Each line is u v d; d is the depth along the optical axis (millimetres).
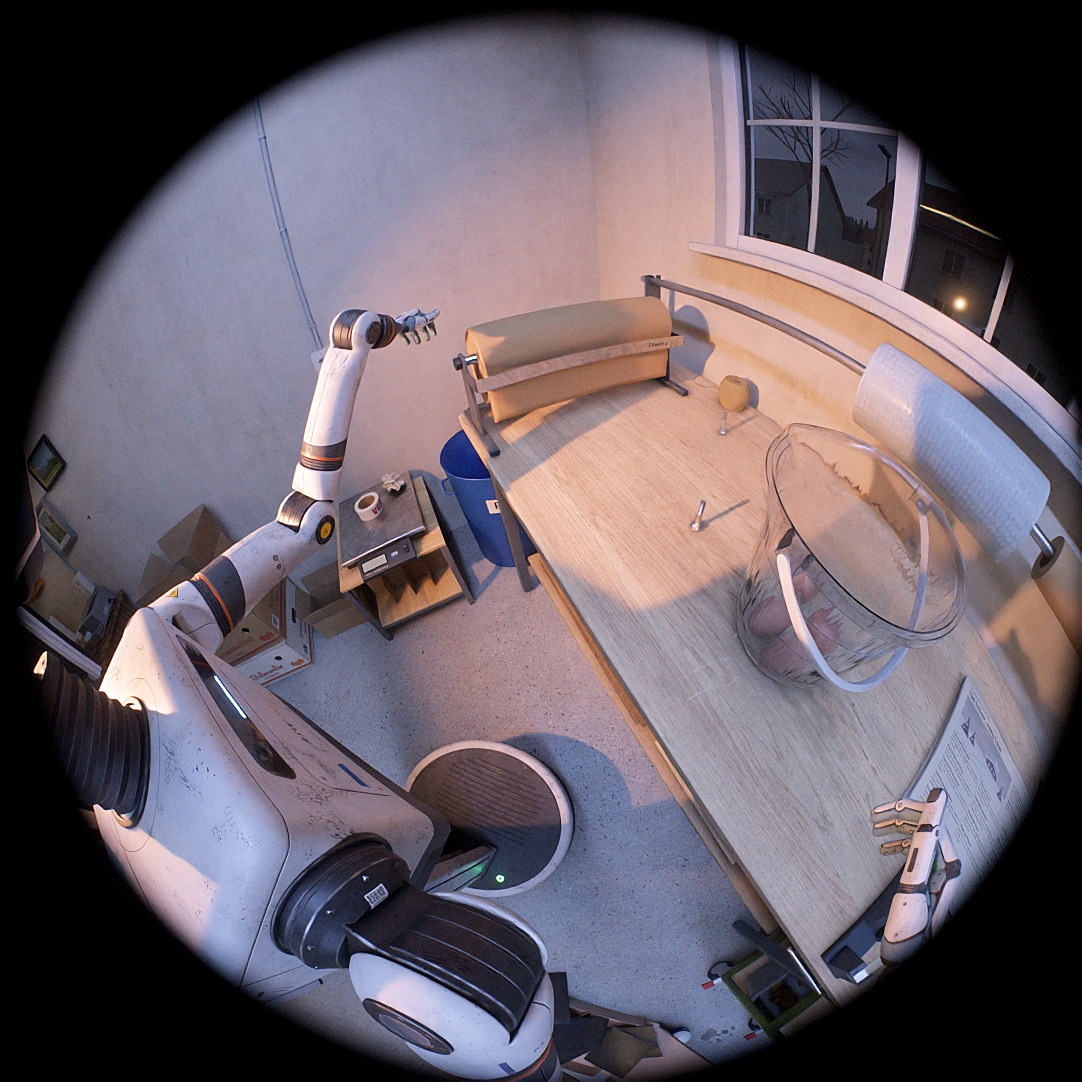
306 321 819
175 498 866
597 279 1195
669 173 577
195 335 574
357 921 81
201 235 344
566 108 527
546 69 356
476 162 646
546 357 710
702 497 658
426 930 89
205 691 137
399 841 171
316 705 1264
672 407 873
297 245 602
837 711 372
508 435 837
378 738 1183
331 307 836
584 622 534
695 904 691
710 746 386
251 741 134
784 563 272
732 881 602
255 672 1205
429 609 1452
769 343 716
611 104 464
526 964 86
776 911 207
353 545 1188
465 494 1302
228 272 512
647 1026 302
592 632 513
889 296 354
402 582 1503
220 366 717
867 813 255
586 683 1298
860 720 351
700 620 503
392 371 1134
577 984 510
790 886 227
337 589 1559
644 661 475
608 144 631
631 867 833
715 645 475
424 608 1432
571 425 841
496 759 913
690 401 892
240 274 547
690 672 455
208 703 127
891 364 335
